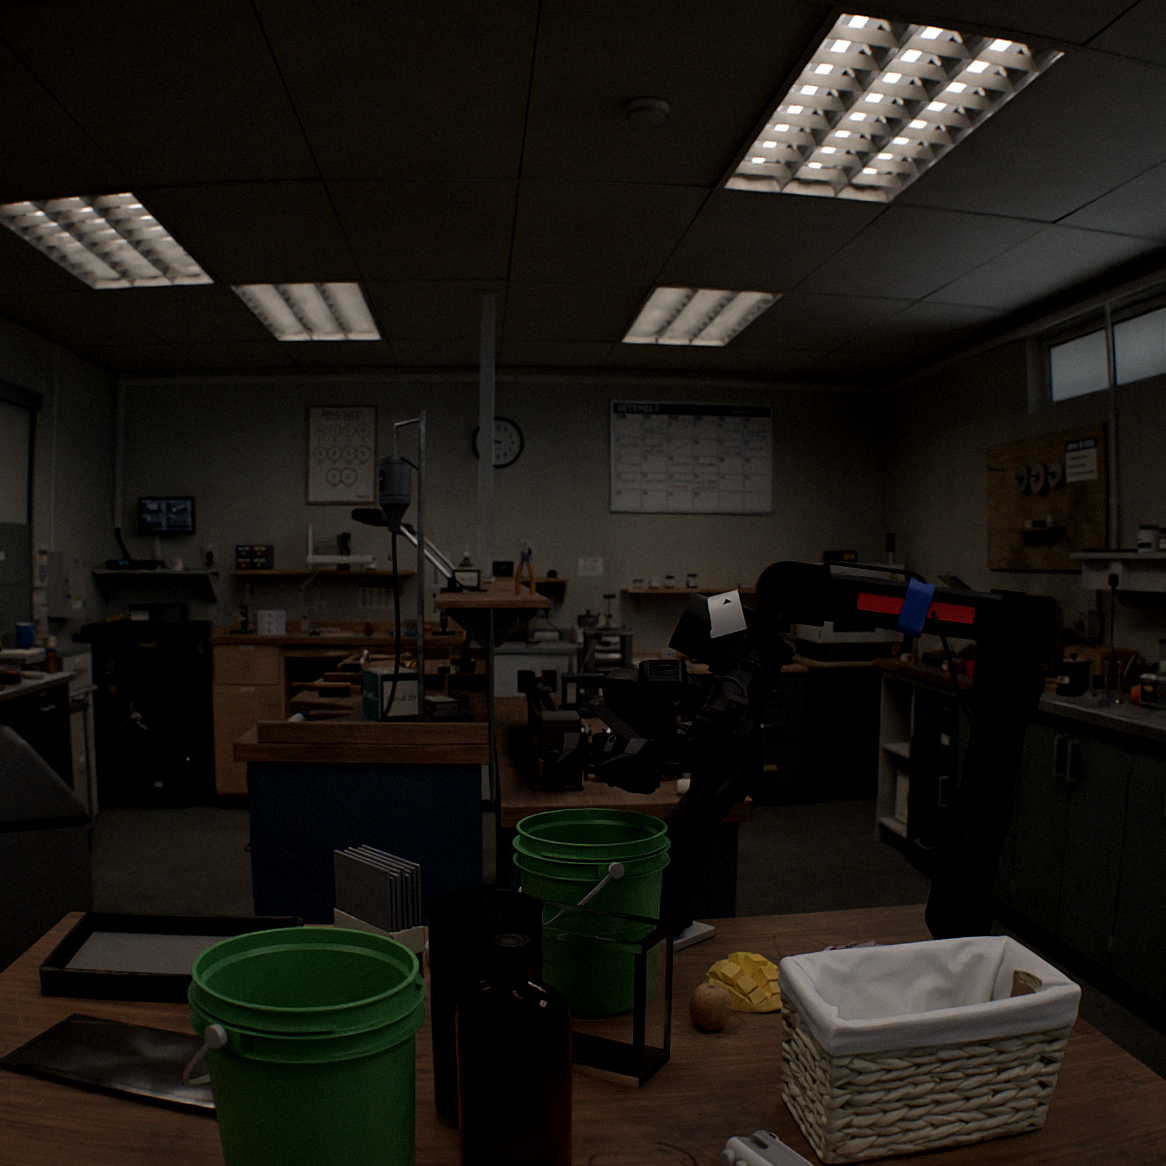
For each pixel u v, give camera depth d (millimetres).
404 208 3334
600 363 6164
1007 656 1001
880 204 3203
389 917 1094
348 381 6176
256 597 6170
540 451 6310
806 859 4740
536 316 4945
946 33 2185
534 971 872
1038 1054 790
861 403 6485
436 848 2416
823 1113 790
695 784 983
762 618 1040
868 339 5298
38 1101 821
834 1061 764
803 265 3977
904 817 4839
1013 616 1000
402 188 3142
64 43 1990
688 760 1052
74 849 2798
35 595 4963
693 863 1335
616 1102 910
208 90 2334
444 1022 860
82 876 2811
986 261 3761
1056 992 783
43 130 2451
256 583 6169
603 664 4187
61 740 3919
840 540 6484
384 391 6220
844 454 6479
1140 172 2686
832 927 1386
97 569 5899
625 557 6365
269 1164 665
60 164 2709
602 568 6351
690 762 1046
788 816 5590
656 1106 901
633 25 2093
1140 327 3817
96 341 5162
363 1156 680
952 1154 778
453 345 5620
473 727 2408
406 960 778
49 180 2826
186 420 6113
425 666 4203
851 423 6481
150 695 5478
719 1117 876
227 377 6108
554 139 2762
